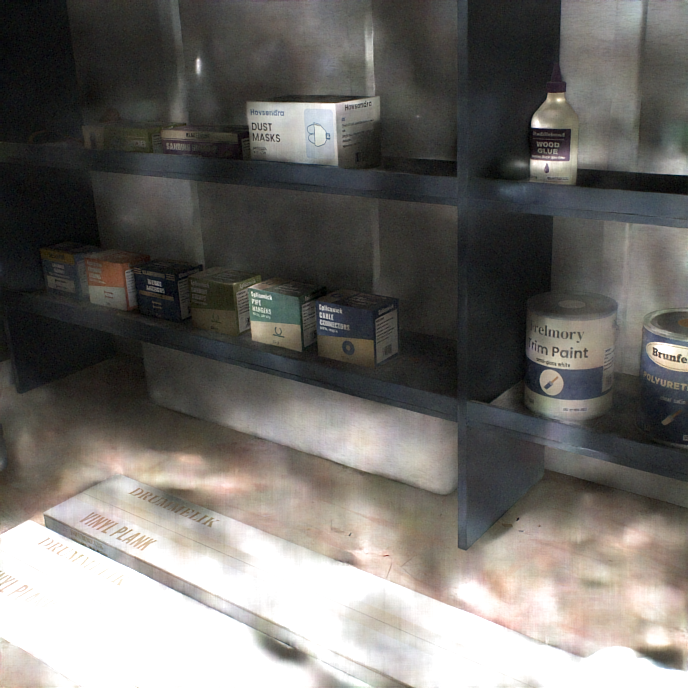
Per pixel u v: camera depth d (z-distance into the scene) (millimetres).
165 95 2370
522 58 1541
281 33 2077
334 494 1926
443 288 2016
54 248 2451
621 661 570
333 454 2034
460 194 1474
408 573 1642
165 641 1371
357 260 2105
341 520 1825
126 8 2360
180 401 2320
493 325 1629
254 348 1899
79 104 2532
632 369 1797
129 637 1384
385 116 1972
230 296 2051
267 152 1817
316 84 2060
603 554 1671
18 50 2352
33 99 2413
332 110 1686
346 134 1723
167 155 1874
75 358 2673
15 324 2487
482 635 1352
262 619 1422
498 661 1296
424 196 1518
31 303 2363
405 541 1742
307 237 2217
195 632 1389
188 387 2282
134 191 2564
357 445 1980
